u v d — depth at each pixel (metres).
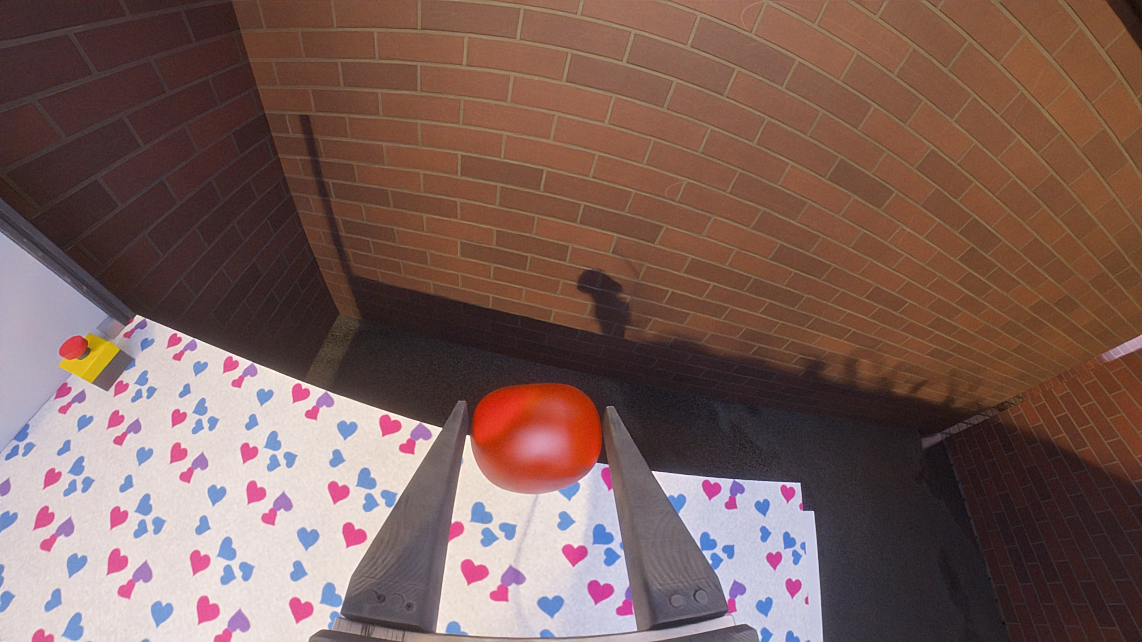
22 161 0.232
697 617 0.081
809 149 0.673
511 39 0.583
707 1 0.480
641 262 1.040
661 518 0.112
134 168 0.401
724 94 0.623
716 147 0.726
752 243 0.922
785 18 0.470
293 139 0.766
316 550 0.311
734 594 0.382
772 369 1.394
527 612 0.334
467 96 0.690
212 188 0.606
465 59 0.619
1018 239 0.664
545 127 0.745
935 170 0.608
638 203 0.883
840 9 0.427
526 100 0.694
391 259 1.140
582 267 1.085
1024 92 0.405
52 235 0.292
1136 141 0.367
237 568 0.265
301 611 0.265
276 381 0.417
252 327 0.877
